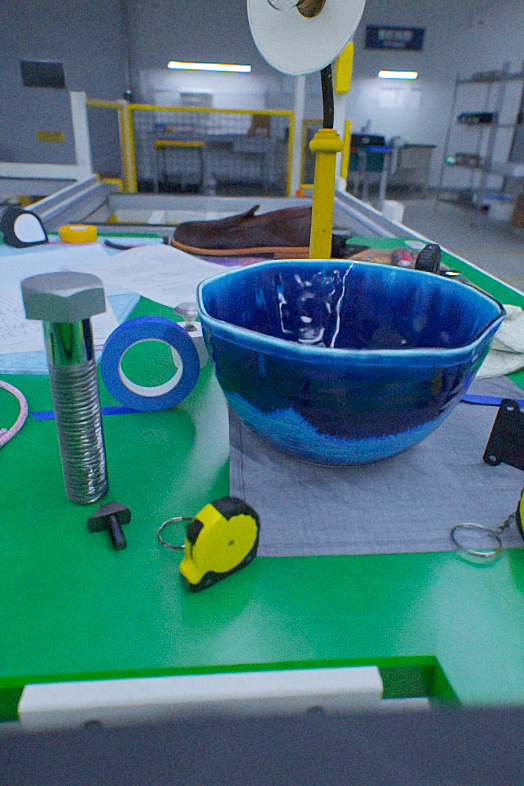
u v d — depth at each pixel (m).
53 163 8.495
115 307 0.718
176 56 8.154
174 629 0.276
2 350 0.575
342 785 0.082
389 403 0.334
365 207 1.740
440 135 8.923
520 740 0.089
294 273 0.500
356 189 8.478
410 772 0.084
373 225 1.600
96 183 2.314
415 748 0.088
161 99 8.380
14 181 2.028
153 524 0.346
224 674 0.256
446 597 0.300
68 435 0.336
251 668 0.259
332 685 0.252
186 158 8.764
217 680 0.253
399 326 0.488
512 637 0.279
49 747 0.086
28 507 0.357
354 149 5.378
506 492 0.387
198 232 1.004
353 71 8.425
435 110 8.756
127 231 1.501
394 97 8.621
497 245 5.350
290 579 0.308
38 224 1.014
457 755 0.087
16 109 8.184
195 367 0.468
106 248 1.029
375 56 8.363
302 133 3.517
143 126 8.519
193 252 1.013
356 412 0.336
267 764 0.085
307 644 0.270
